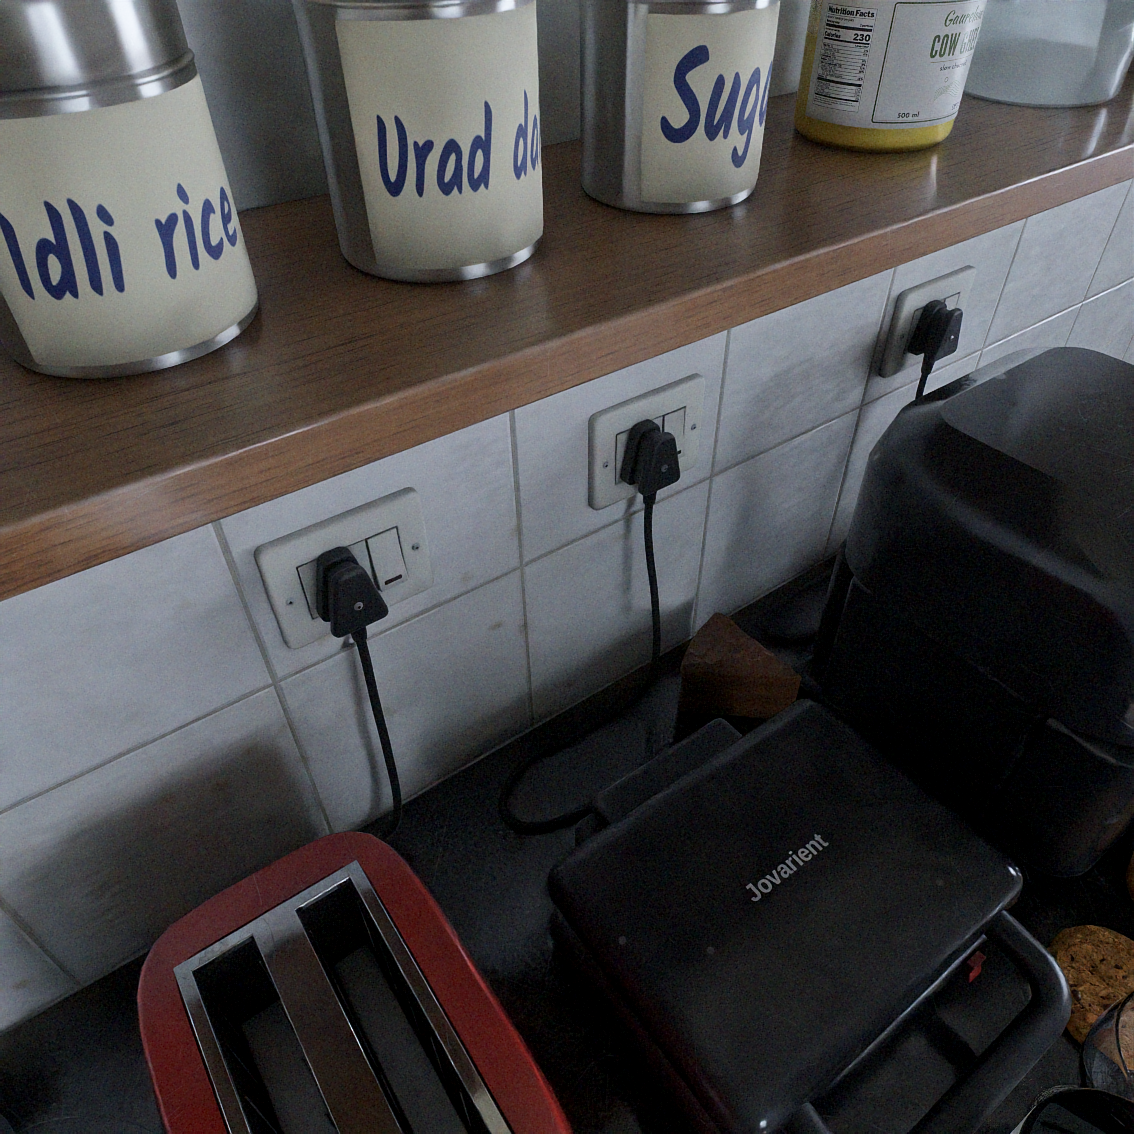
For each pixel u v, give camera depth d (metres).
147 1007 0.420
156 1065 0.400
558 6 0.431
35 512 0.218
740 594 0.885
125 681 0.495
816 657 0.805
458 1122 0.441
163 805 0.566
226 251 0.276
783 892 0.543
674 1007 0.492
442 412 0.276
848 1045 0.480
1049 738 0.580
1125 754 0.551
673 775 0.634
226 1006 0.466
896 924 0.526
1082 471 0.548
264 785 0.613
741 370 0.682
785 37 0.527
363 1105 0.385
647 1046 0.540
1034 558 0.539
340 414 0.254
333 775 0.653
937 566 0.600
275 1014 0.482
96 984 0.613
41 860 0.530
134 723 0.515
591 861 0.561
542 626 0.709
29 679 0.459
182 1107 0.386
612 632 0.778
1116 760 0.548
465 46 0.274
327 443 0.256
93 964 0.608
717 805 0.592
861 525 0.658
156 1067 0.399
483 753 0.760
